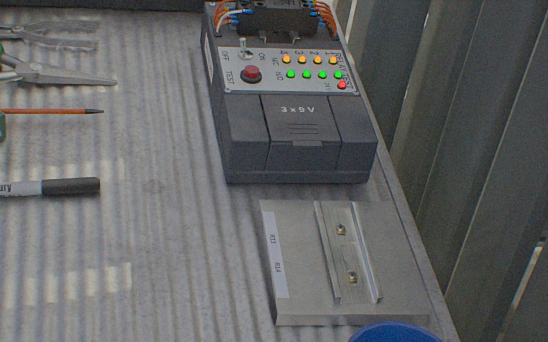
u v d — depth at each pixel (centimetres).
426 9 100.8
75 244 73.3
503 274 91.1
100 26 96.0
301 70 85.9
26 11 96.3
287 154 79.0
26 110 82.7
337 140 79.0
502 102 92.4
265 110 80.7
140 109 86.8
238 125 78.7
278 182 80.8
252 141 77.6
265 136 78.1
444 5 105.3
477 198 100.3
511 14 89.5
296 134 78.8
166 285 71.2
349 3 154.9
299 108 81.5
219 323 69.2
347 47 98.8
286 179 80.7
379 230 76.8
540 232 87.0
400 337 68.2
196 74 92.0
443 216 105.5
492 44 93.4
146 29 96.7
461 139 100.7
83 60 91.1
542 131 83.6
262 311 70.6
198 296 70.9
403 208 81.1
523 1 87.1
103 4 97.7
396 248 75.5
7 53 90.5
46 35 93.7
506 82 91.0
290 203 77.9
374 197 81.8
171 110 87.3
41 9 97.0
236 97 81.6
